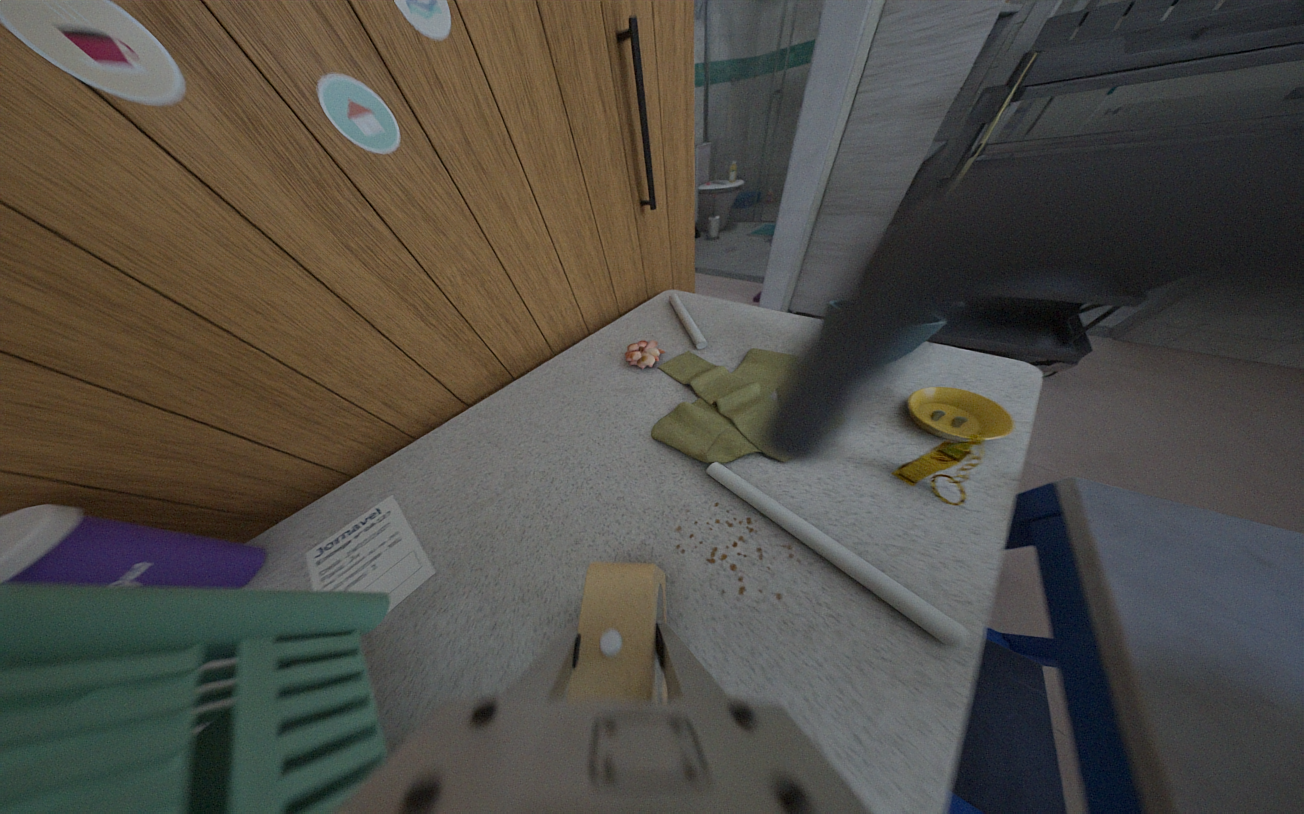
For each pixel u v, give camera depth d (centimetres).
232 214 24.0
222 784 14.1
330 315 31.3
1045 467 91.7
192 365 26.6
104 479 26.4
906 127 95.7
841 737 17.4
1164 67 62.3
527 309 47.4
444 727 6.8
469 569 27.8
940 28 80.0
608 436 37.0
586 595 17.4
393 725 20.8
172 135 20.8
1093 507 22.0
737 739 6.7
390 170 28.9
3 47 16.3
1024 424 29.5
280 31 21.6
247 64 21.3
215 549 28.7
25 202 18.6
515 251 41.2
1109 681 17.0
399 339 36.8
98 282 21.6
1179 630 17.1
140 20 18.3
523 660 22.3
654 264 62.5
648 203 50.8
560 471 34.3
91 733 10.7
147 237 22.0
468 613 25.2
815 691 18.8
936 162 118.7
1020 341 116.0
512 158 35.4
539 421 41.0
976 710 42.1
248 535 36.3
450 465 37.7
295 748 11.9
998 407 29.2
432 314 38.0
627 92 40.8
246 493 34.0
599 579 17.9
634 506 29.8
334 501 36.4
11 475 23.1
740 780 5.6
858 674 19.1
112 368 23.8
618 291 59.2
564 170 40.2
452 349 42.0
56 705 11.2
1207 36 71.8
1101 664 17.7
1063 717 58.0
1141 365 112.6
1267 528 19.7
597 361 49.4
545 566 26.9
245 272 26.0
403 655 23.7
